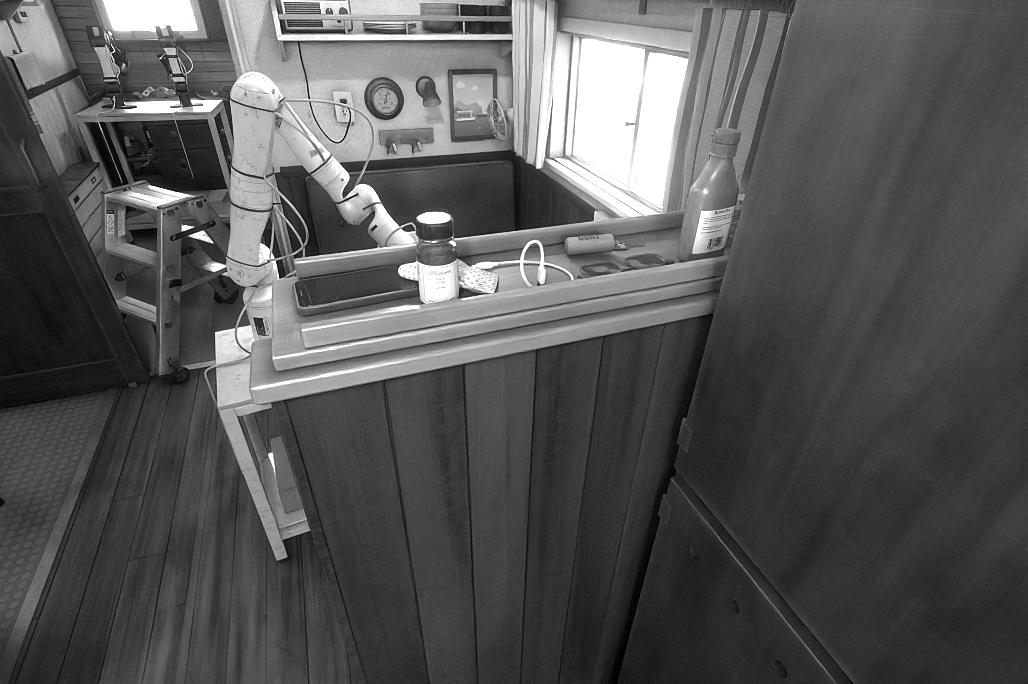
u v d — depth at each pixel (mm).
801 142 504
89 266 2134
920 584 473
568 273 669
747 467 659
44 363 2272
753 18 984
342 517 656
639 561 998
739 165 1101
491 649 970
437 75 2272
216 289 2989
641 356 700
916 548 470
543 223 2366
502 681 1055
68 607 1587
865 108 441
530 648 1024
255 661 1473
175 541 1782
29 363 2250
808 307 531
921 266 423
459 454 673
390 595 775
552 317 610
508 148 2554
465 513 739
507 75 2375
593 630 1083
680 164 1282
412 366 557
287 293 615
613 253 731
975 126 372
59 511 1870
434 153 2440
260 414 2315
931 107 395
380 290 604
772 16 954
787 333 562
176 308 2399
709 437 720
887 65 419
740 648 742
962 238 392
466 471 694
